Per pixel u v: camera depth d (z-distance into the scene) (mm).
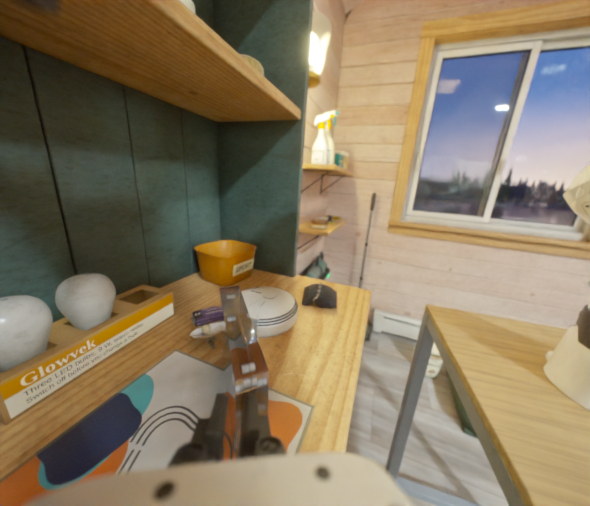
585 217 363
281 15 460
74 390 253
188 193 522
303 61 466
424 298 1702
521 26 1195
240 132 553
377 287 1808
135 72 318
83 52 273
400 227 1628
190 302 447
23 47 271
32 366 227
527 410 337
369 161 1614
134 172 408
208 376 280
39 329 233
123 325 313
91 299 278
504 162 1400
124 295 367
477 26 1242
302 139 506
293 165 525
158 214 461
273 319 358
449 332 514
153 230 456
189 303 443
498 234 1408
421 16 1328
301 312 440
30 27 231
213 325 361
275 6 460
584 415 336
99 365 288
